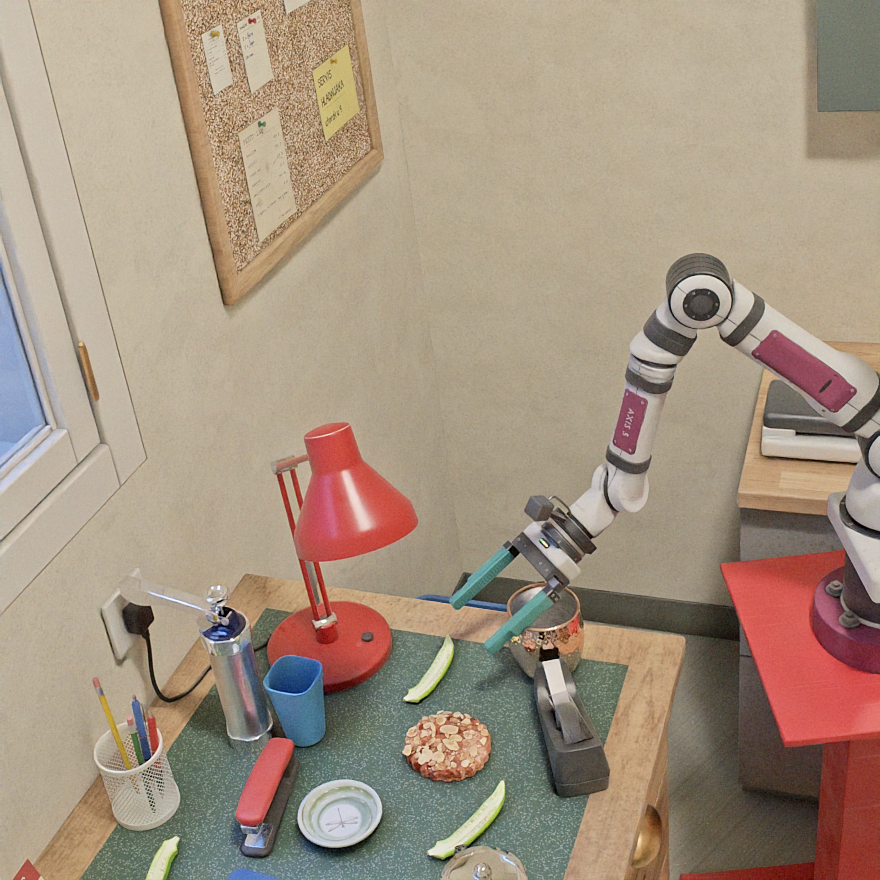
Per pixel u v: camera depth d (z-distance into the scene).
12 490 1.336
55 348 1.397
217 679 1.437
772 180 2.068
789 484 1.792
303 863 1.308
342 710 1.514
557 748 1.320
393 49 2.250
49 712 1.395
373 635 1.600
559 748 1.319
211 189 1.645
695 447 2.370
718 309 1.307
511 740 1.421
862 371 1.323
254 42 1.751
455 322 2.469
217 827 1.373
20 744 1.348
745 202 2.106
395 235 2.309
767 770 2.048
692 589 2.528
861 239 2.049
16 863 1.345
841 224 2.052
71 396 1.428
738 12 1.964
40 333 1.372
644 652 1.515
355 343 2.158
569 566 1.440
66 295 1.403
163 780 1.407
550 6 2.091
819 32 1.841
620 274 2.269
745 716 2.014
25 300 1.356
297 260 1.937
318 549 1.237
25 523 1.354
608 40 2.076
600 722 1.422
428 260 2.428
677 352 1.354
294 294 1.932
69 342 1.420
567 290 2.330
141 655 1.569
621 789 1.326
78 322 1.422
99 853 1.364
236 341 1.767
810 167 2.030
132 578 1.468
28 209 1.342
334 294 2.069
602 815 1.298
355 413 2.171
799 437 1.835
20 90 1.308
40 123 1.342
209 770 1.457
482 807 1.327
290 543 1.955
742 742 2.042
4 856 1.326
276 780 1.358
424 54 2.229
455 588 2.718
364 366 2.199
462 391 2.540
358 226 2.150
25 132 1.320
